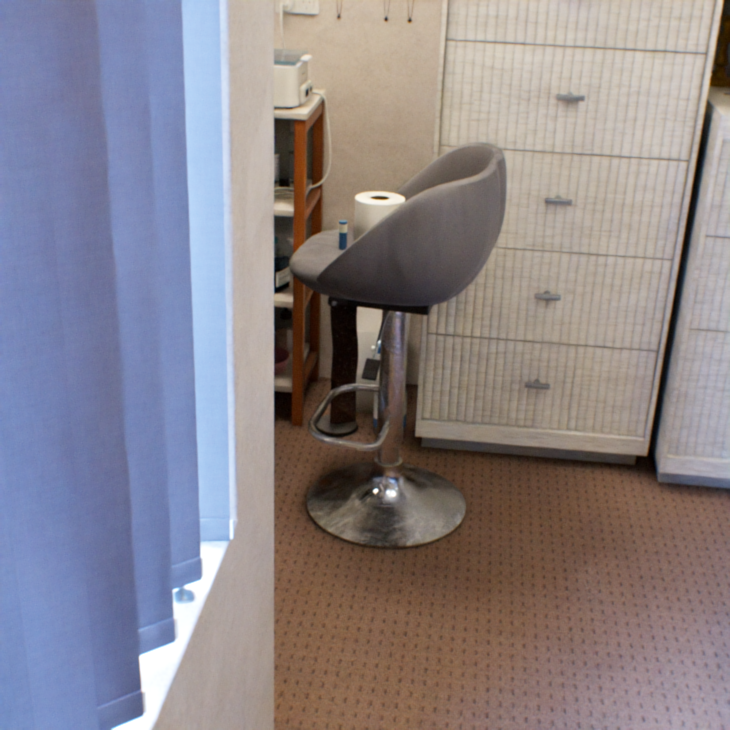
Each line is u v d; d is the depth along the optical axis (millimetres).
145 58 913
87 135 819
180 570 1251
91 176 833
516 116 2473
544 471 2814
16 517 807
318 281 2198
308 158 2988
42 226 735
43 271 748
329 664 2101
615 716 1999
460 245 2125
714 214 2434
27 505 808
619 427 2771
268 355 1552
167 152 1051
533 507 2651
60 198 825
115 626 1009
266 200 1444
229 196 1239
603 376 2716
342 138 2976
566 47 2398
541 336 2692
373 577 2365
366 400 3057
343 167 3009
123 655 1028
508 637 2195
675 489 2755
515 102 2459
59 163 814
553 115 2462
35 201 726
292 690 2031
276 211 2741
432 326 2712
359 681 2060
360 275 2166
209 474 1311
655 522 2610
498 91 2454
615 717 1997
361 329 3157
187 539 1243
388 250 2119
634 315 2640
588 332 2673
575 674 2101
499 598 2313
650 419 2736
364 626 2211
